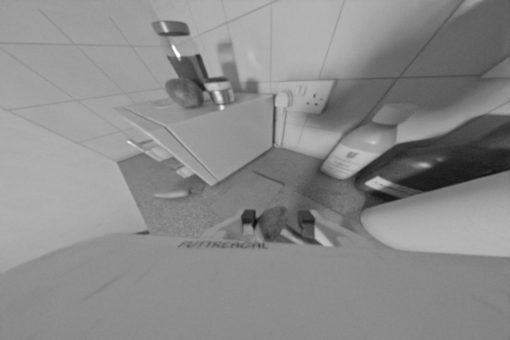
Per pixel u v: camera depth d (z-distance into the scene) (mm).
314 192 335
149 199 364
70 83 360
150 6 384
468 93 177
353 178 363
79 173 489
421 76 189
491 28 138
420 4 150
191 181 411
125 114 285
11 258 491
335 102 286
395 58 191
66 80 353
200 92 253
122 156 552
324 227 66
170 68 496
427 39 164
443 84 183
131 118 249
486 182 119
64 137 409
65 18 305
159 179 433
